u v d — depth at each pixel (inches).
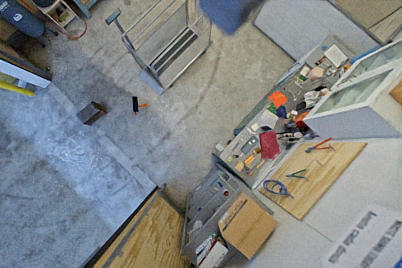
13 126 115.57
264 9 105.73
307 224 40.93
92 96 117.30
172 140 114.82
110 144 114.59
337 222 35.17
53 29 121.29
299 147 69.06
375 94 39.05
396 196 30.37
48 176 112.84
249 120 86.26
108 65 119.12
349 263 28.34
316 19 88.46
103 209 111.11
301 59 99.65
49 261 108.47
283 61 119.39
